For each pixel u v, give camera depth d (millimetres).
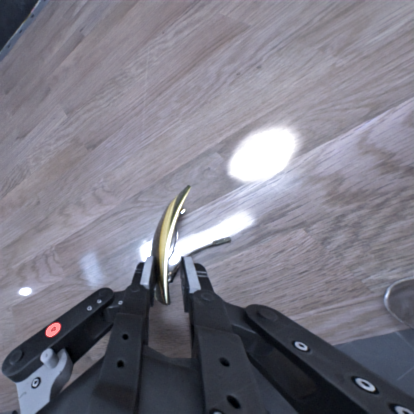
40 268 197
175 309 124
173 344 120
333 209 98
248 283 108
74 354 71
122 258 152
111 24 236
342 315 88
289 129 116
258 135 123
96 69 230
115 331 55
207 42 160
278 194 111
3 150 304
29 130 277
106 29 239
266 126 122
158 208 147
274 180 113
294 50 124
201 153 140
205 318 58
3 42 424
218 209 125
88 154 201
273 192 112
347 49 110
